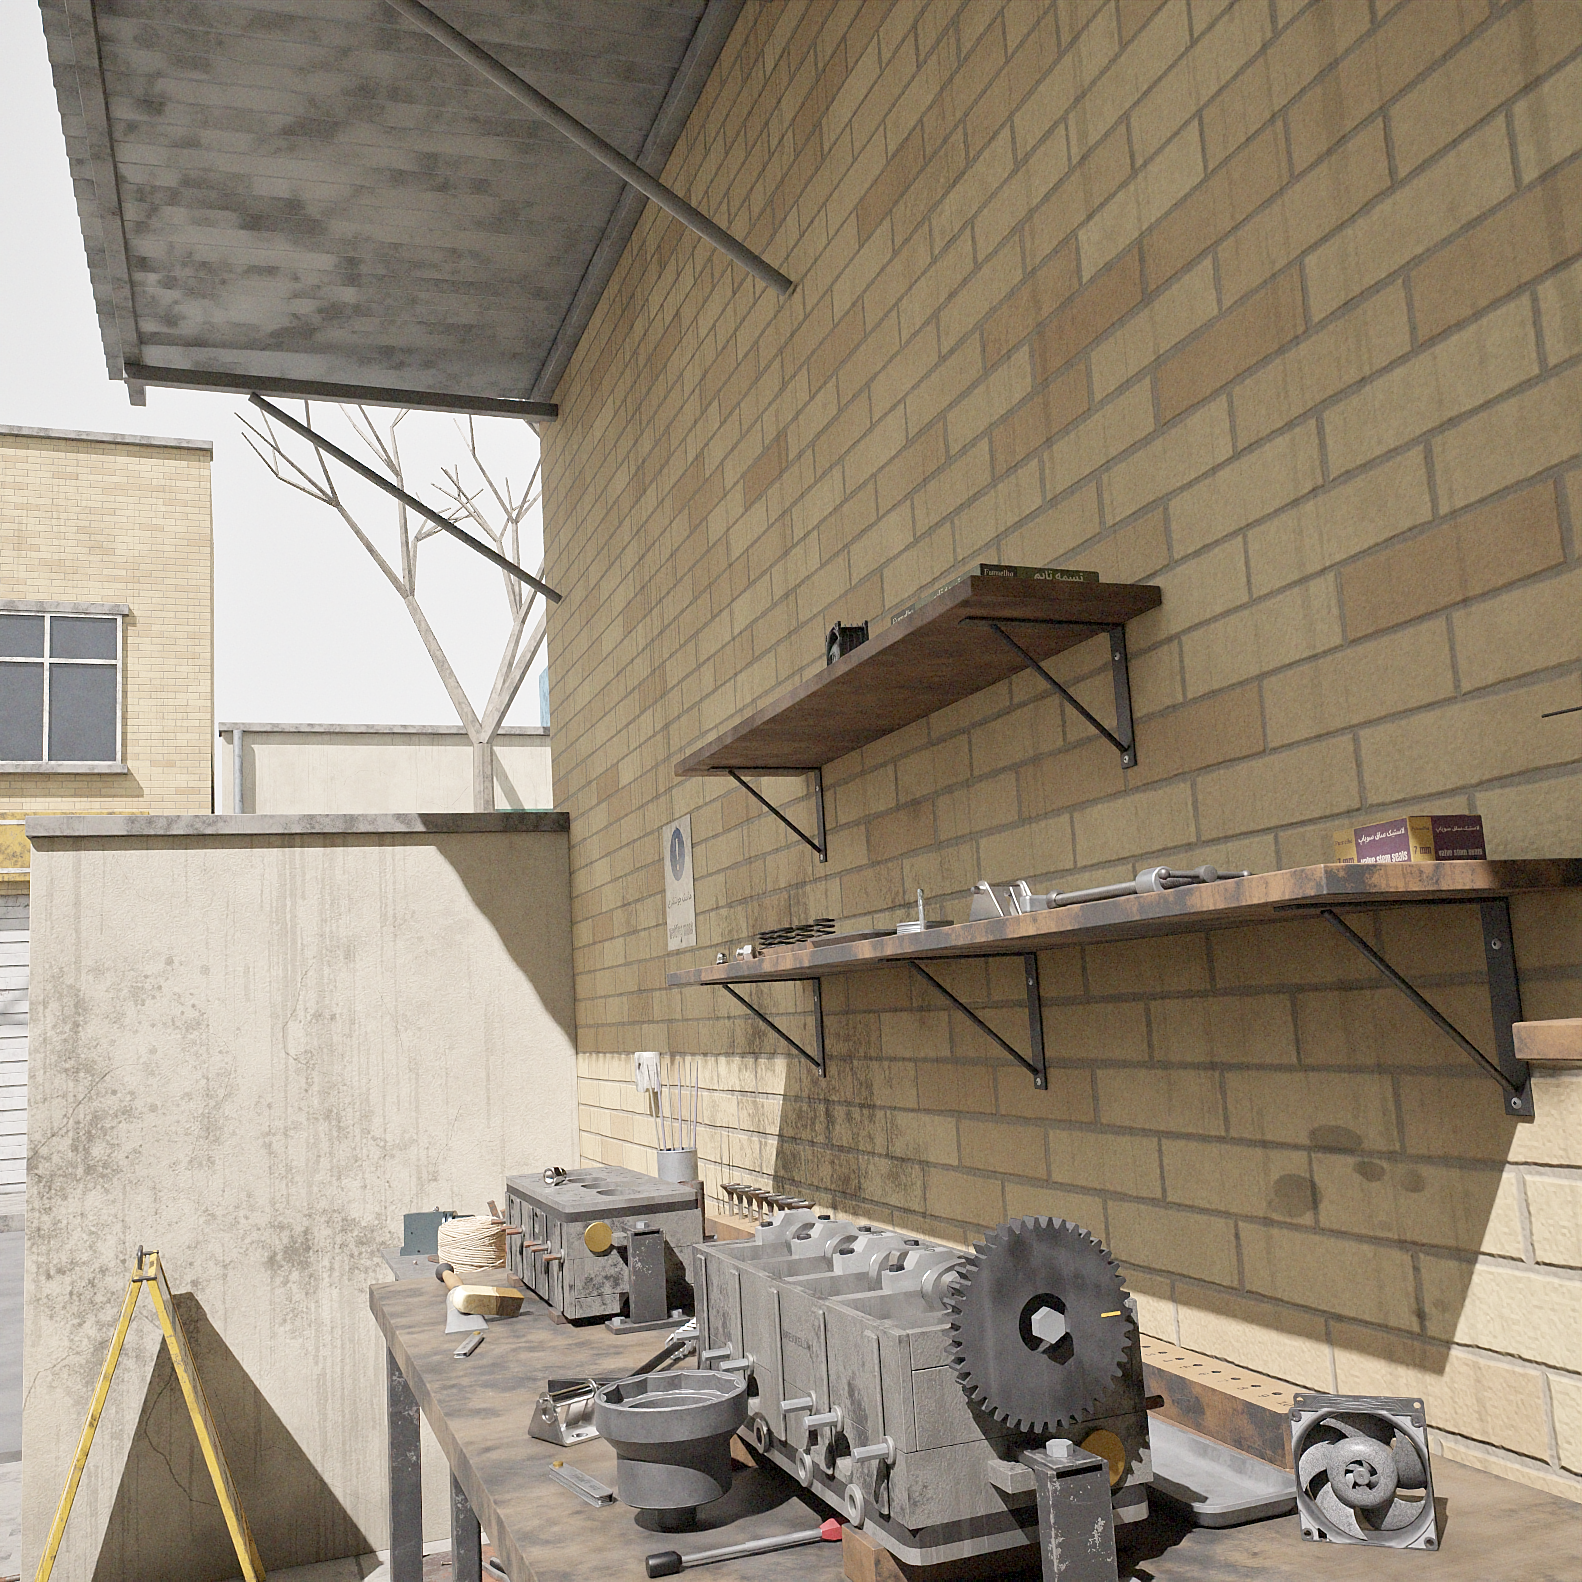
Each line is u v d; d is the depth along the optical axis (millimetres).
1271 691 1289
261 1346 3535
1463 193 1086
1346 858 1059
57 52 2630
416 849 3843
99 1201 3460
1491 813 1065
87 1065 3494
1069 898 1300
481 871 3894
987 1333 851
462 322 3796
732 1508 1055
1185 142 1402
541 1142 3843
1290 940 1268
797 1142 2381
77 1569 3332
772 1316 1046
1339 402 1209
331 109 2875
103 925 3552
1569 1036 755
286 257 3407
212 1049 3596
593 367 3694
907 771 1986
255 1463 3492
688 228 2923
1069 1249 878
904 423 1990
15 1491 4239
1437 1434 1115
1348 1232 1203
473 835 3901
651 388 3186
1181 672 1411
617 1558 970
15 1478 4370
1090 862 1563
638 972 3312
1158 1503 1002
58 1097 3462
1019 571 1467
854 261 2146
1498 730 1058
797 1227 1218
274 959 3678
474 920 3868
